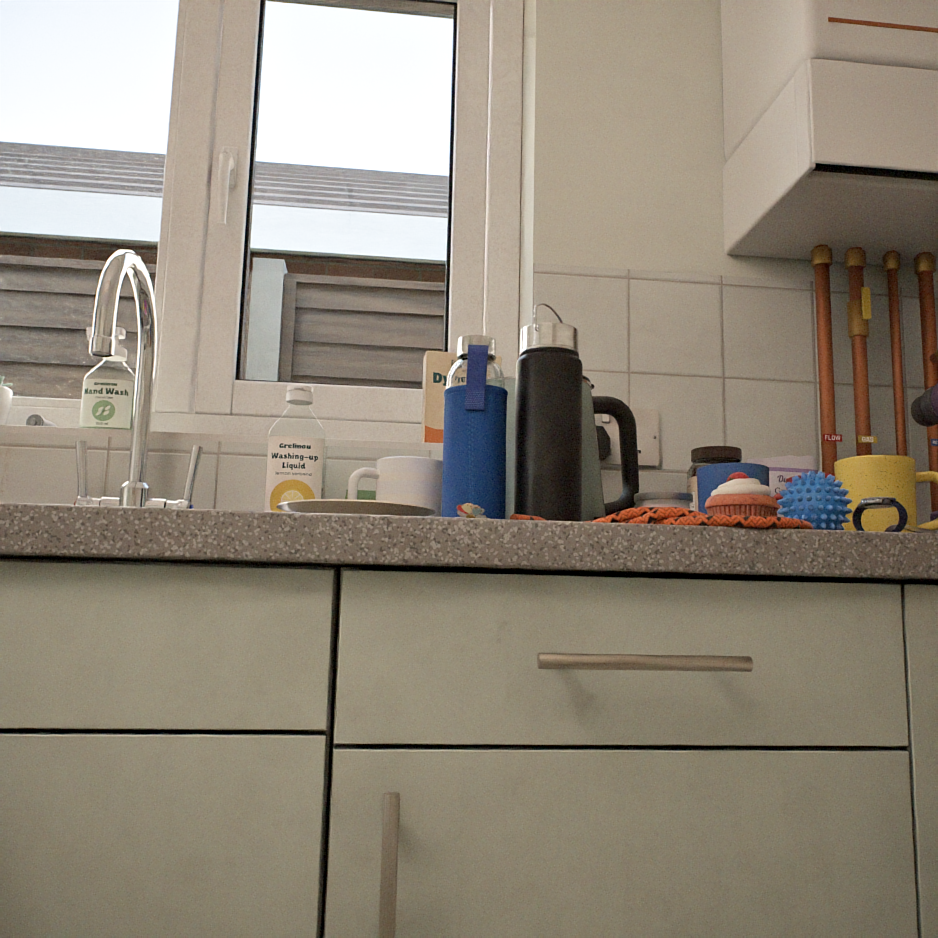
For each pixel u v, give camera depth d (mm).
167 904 660
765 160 1277
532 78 1465
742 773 725
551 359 952
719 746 771
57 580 686
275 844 675
